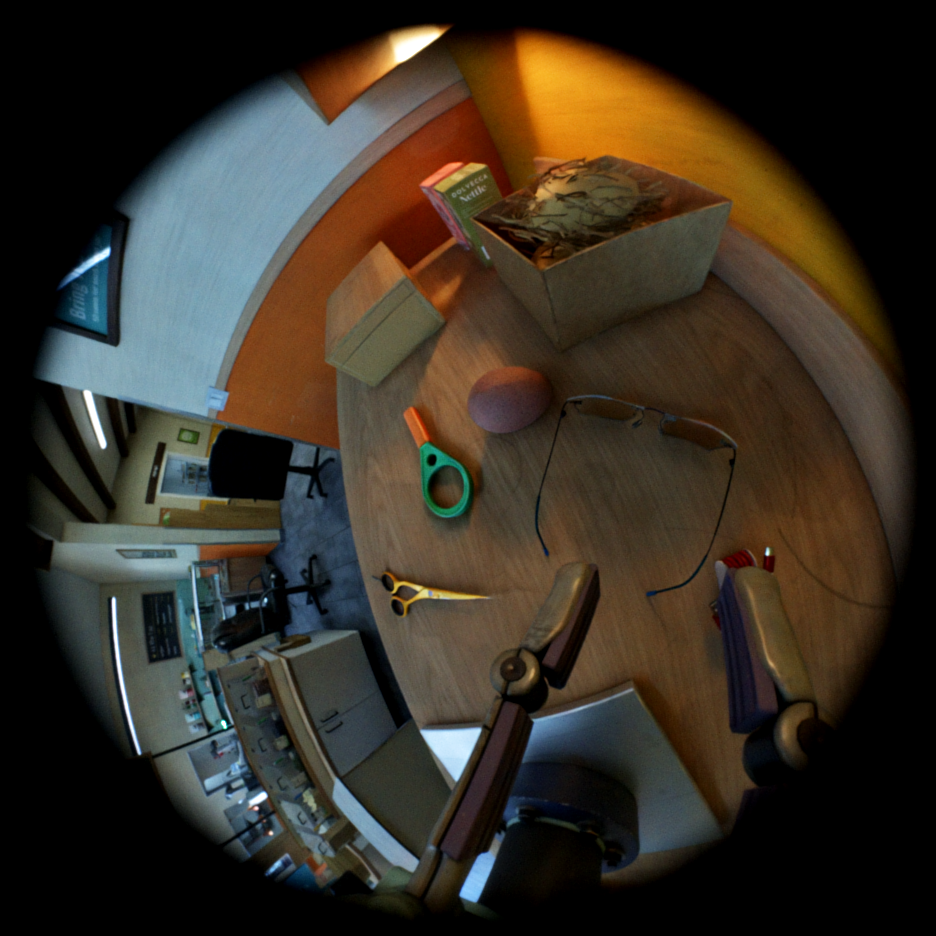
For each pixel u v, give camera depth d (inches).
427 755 22.49
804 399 3.30
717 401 5.15
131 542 34.15
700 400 5.47
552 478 7.74
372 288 9.19
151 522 84.47
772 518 3.87
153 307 8.20
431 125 6.93
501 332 9.53
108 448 52.57
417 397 11.40
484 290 10.44
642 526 6.10
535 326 8.75
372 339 10.35
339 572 69.31
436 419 10.55
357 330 9.49
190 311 11.31
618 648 5.71
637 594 5.81
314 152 6.26
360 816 11.57
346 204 11.29
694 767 2.84
